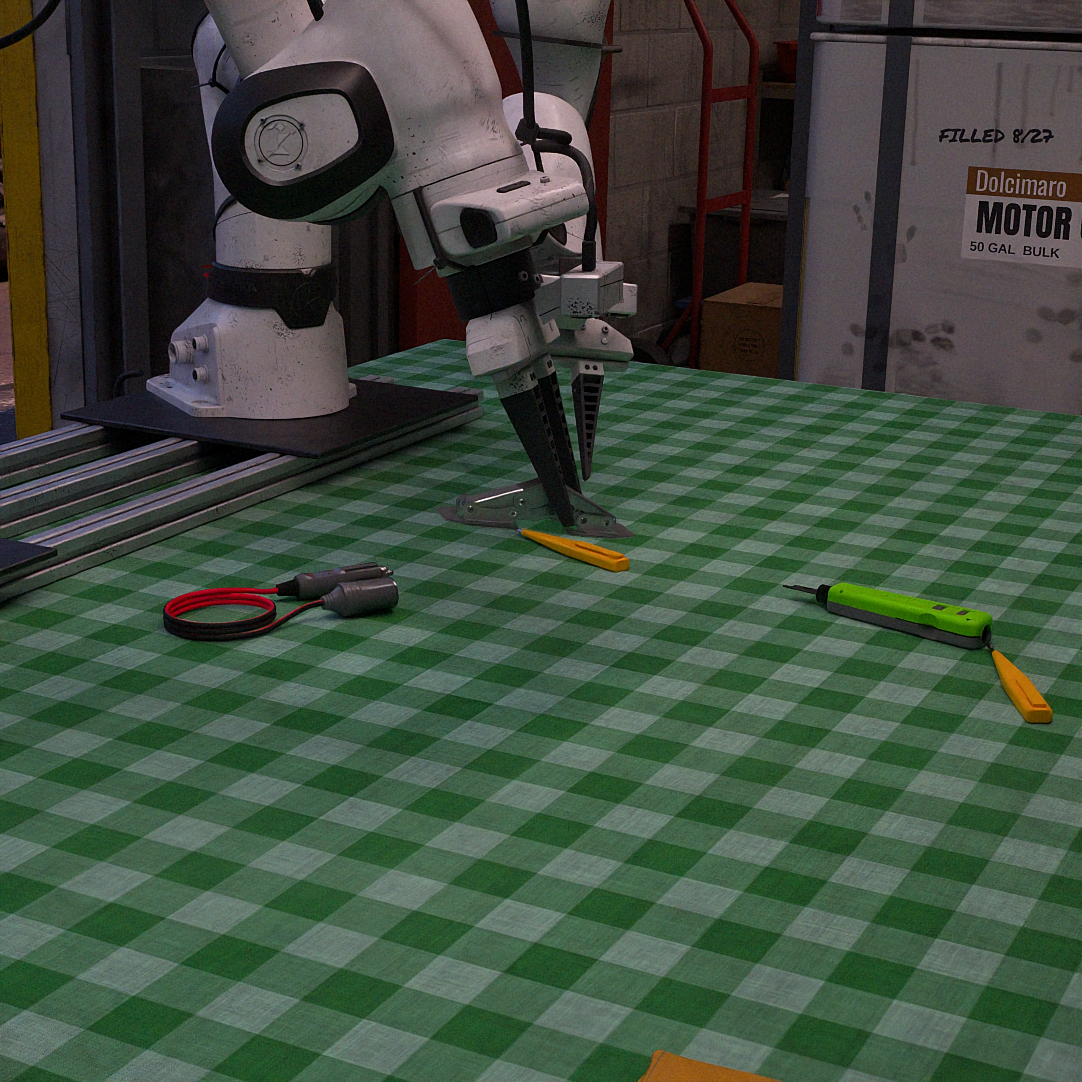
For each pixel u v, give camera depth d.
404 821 1.082
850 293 2.907
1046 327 2.790
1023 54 2.712
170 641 1.357
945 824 1.096
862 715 1.254
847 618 1.442
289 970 0.919
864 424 2.067
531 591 1.486
